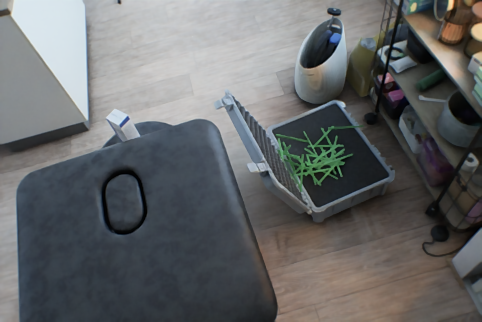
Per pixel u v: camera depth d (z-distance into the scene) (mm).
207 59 2576
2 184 2250
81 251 1109
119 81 2578
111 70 2646
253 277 1033
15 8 1750
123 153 1255
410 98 1701
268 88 2368
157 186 1182
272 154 1683
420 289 1649
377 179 1778
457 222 1657
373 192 1838
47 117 2200
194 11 2868
